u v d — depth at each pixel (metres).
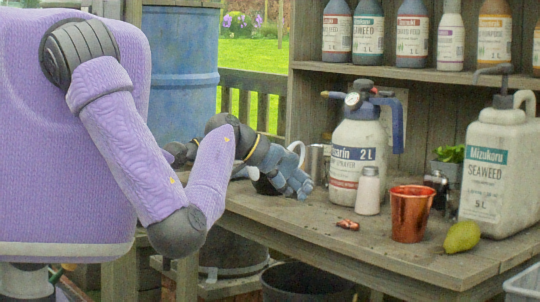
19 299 1.253
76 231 1.151
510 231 1.189
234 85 3.233
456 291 1.064
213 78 2.877
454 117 1.778
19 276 1.268
